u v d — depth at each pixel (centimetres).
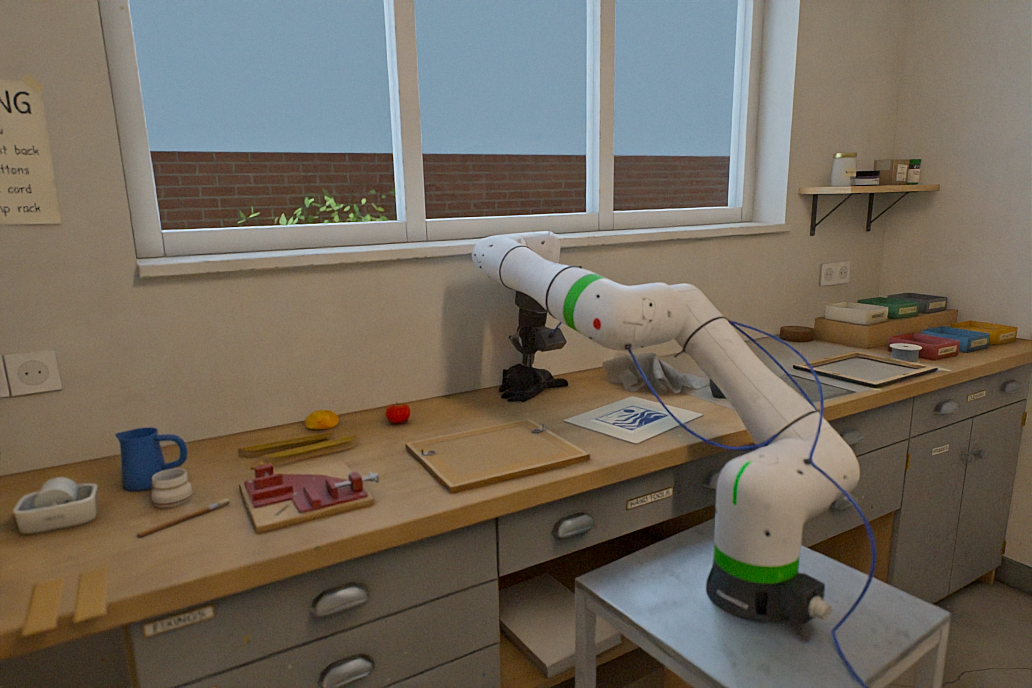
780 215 233.4
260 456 138.2
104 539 105.6
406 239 179.7
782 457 107.8
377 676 115.9
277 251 160.0
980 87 226.9
